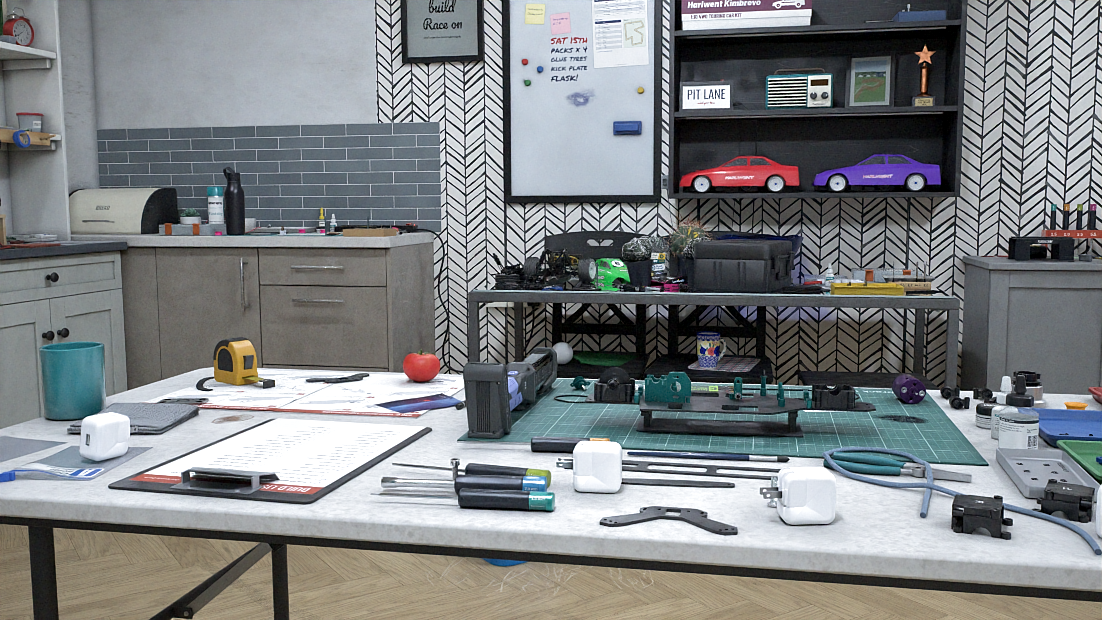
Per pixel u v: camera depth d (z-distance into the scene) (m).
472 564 2.807
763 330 3.642
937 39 3.530
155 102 4.186
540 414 1.324
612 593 2.595
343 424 1.269
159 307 3.750
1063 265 3.127
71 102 4.094
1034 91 3.490
